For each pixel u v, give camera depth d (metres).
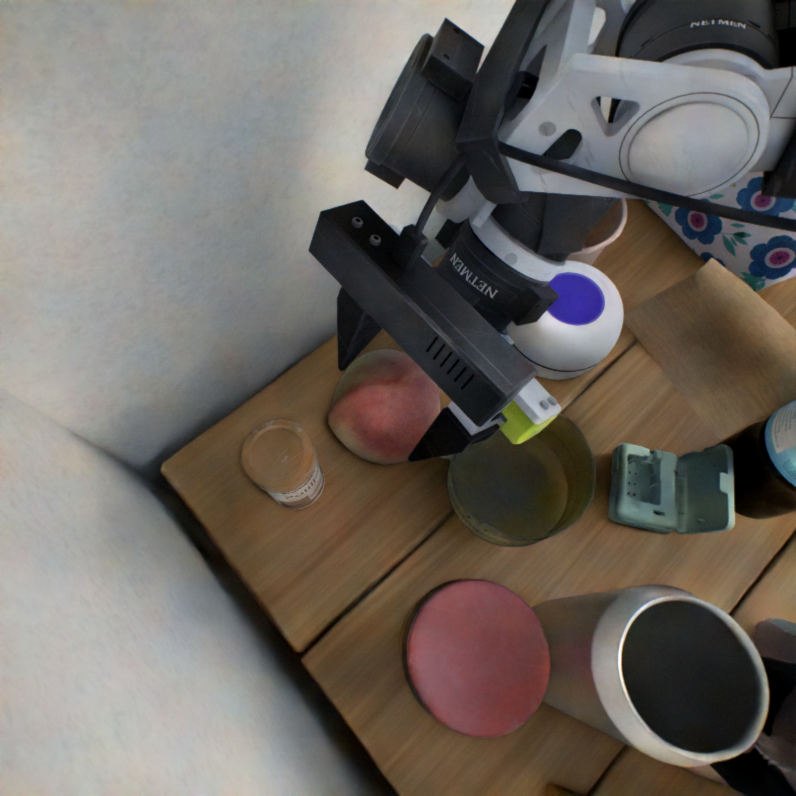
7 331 0.254
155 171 0.248
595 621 0.224
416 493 0.396
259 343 0.414
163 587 0.274
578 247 0.252
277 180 0.305
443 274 0.265
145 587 0.251
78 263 0.254
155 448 0.418
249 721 0.245
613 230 0.426
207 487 0.397
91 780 0.126
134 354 0.326
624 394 0.430
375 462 0.371
